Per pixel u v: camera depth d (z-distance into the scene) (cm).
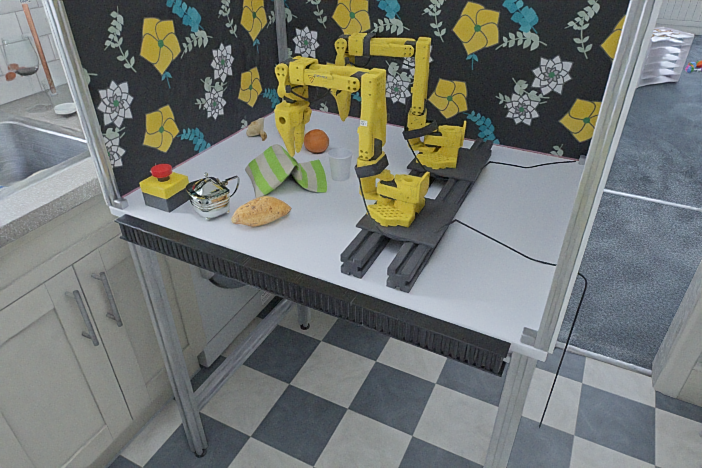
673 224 260.4
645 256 237.8
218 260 92.1
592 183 56.8
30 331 110.8
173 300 151.2
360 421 164.4
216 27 119.5
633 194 286.1
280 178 106.2
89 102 93.0
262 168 109.0
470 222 99.5
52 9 83.2
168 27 107.0
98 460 147.5
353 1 127.8
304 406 169.2
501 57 118.1
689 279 223.7
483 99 124.9
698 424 163.1
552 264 87.6
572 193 108.8
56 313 115.3
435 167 108.1
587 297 214.0
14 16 145.2
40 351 114.3
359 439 159.0
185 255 95.7
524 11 111.0
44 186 107.3
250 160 122.6
